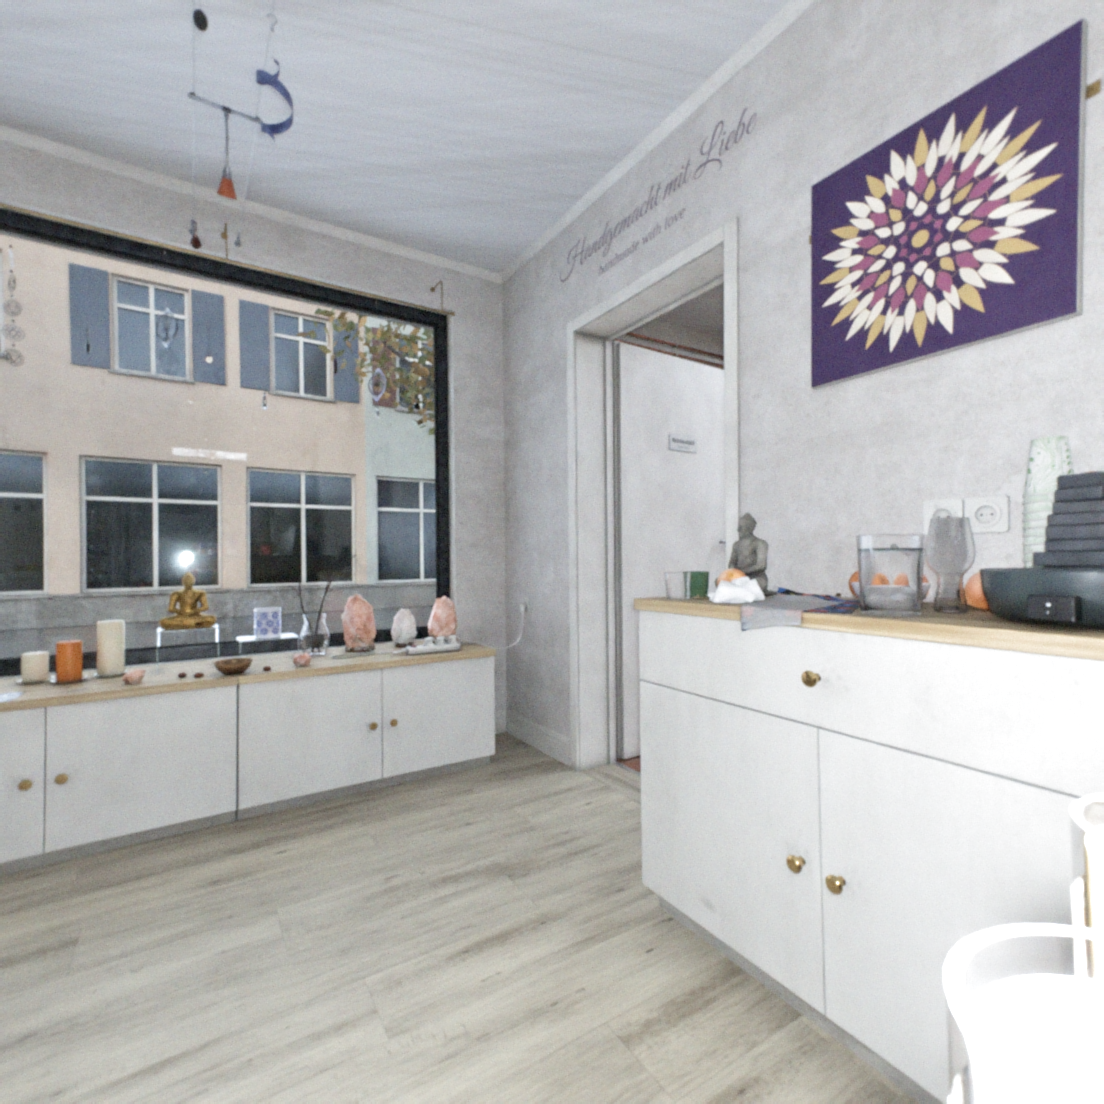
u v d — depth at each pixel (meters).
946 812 0.957
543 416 2.891
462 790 2.435
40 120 2.134
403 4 1.685
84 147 2.263
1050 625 0.926
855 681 1.081
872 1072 1.119
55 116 2.113
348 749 2.346
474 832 2.065
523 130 2.161
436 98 2.013
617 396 2.787
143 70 1.914
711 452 3.142
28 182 2.215
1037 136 1.210
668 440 2.952
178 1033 1.226
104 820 1.939
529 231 2.813
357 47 1.820
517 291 3.109
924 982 0.991
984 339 1.283
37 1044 1.214
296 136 2.191
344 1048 1.177
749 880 1.288
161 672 2.231
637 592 2.820
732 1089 1.082
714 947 1.455
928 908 0.983
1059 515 0.964
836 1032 1.188
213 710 2.100
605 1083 1.093
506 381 3.223
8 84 1.982
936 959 0.975
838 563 1.587
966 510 1.324
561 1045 1.175
